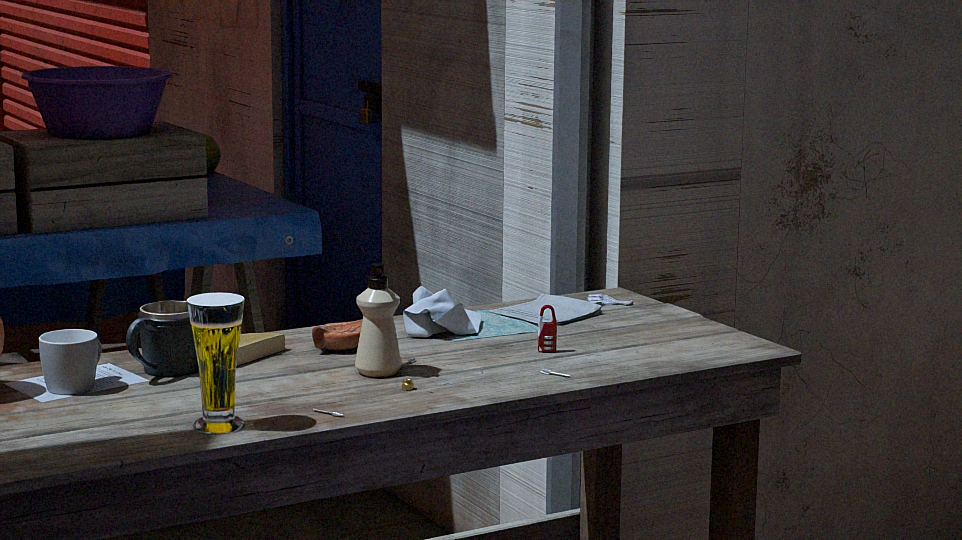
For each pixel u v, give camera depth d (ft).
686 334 9.457
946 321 12.522
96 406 8.019
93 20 21.256
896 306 12.234
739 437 9.177
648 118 10.796
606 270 11.025
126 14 19.977
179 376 8.529
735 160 11.221
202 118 17.293
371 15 14.101
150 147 12.708
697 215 11.150
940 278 12.404
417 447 8.058
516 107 11.814
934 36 11.904
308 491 7.803
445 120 12.744
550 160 11.492
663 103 10.832
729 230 11.312
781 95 11.311
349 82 14.607
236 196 14.013
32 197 12.299
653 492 11.421
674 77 10.836
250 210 13.397
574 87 10.731
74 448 7.416
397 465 8.021
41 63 23.490
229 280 17.089
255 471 7.644
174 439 7.550
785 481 12.017
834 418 12.139
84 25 21.476
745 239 11.397
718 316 11.409
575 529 10.645
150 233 12.669
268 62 15.628
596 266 11.124
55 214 12.415
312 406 8.057
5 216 12.269
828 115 11.554
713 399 8.936
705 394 8.901
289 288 15.993
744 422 9.174
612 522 10.532
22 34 24.108
